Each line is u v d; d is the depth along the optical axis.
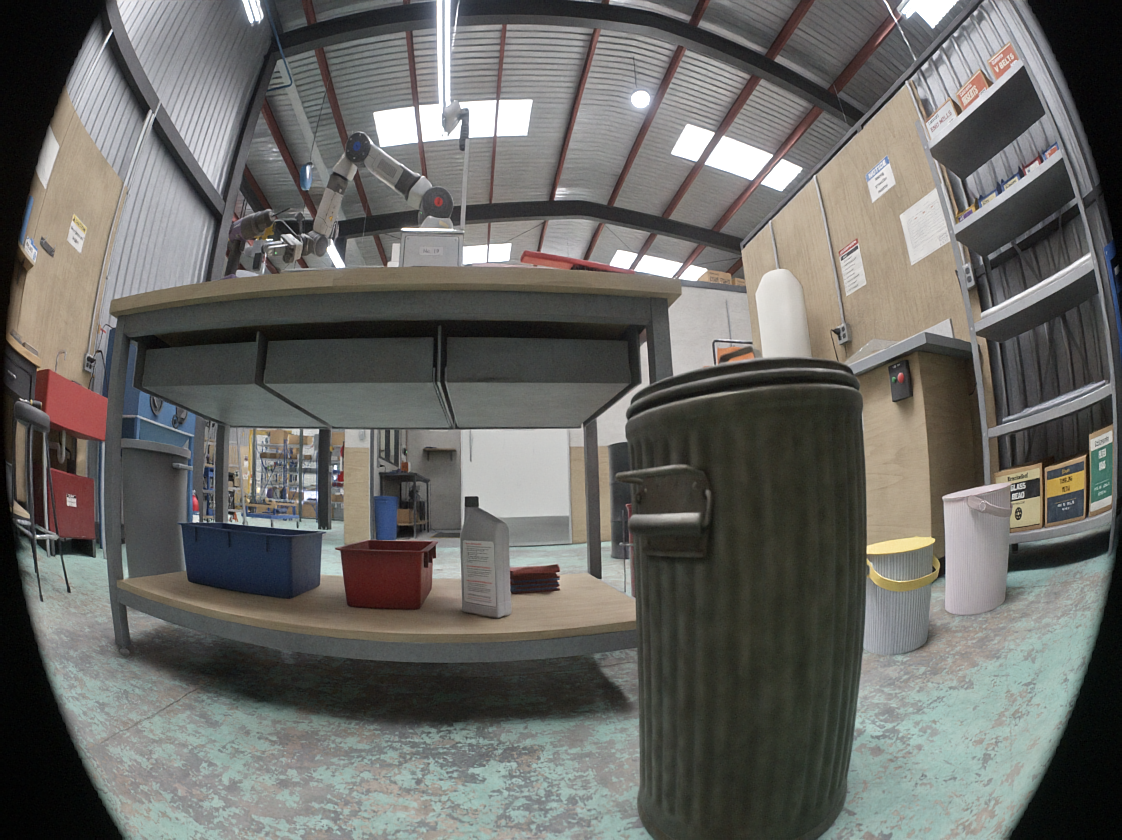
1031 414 1.060
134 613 1.090
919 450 1.591
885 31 4.780
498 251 12.901
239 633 0.854
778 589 0.484
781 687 0.466
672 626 0.559
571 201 10.671
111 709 0.438
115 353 0.850
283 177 8.083
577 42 6.524
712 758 0.488
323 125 6.952
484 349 1.197
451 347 1.181
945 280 1.854
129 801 0.238
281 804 0.508
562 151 9.211
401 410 1.471
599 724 0.964
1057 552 0.932
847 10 4.890
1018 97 0.881
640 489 0.634
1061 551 0.905
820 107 6.403
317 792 0.582
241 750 0.619
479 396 1.330
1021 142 1.126
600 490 6.140
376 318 1.065
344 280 1.003
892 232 2.251
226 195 4.261
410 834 0.535
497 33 6.124
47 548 0.966
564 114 8.156
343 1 4.772
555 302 1.129
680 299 6.809
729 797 0.465
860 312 2.616
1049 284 0.902
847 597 0.489
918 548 0.964
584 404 1.499
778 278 3.009
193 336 1.139
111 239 2.078
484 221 10.247
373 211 9.883
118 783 0.248
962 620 0.957
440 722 0.963
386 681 1.188
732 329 6.914
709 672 0.509
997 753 0.333
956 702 0.578
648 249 13.032
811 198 3.042
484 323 1.306
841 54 5.756
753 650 0.483
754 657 0.482
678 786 0.513
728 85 7.143
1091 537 0.714
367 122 7.257
